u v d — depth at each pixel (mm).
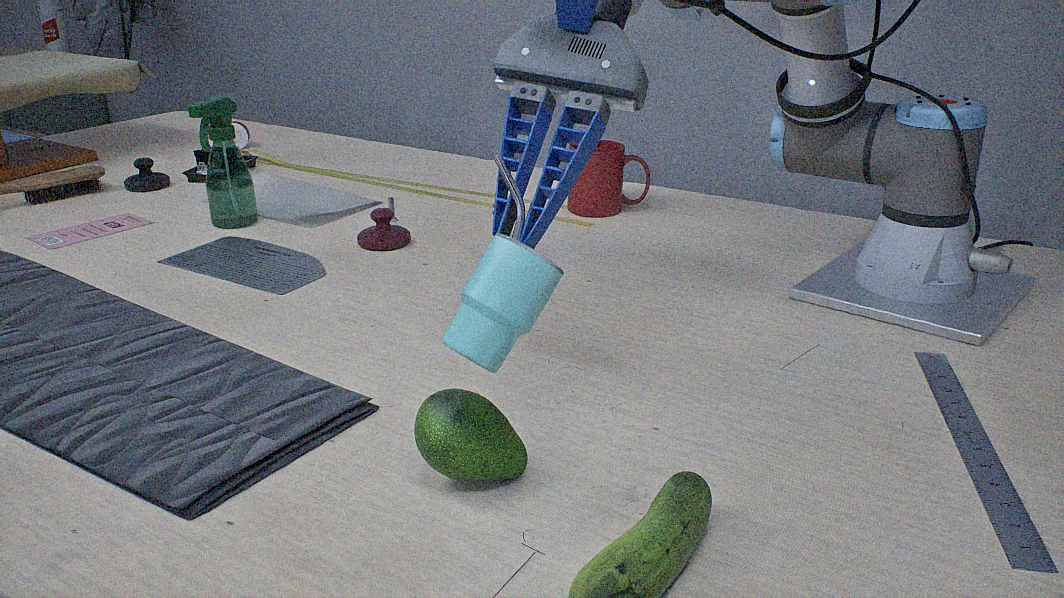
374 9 2150
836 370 865
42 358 893
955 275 973
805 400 812
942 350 901
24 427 774
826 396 818
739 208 1347
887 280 988
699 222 1289
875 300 987
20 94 1506
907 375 853
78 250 1221
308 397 810
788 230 1250
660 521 585
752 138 1718
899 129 955
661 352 906
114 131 1926
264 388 827
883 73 1545
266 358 890
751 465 717
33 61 1685
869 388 831
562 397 824
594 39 613
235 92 2547
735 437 756
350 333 960
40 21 3000
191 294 1069
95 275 1132
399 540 637
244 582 599
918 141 939
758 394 824
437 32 2065
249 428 763
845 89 963
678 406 805
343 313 1009
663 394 826
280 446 729
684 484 626
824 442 747
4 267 1134
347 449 748
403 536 641
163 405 802
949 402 801
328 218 1333
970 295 991
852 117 977
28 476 719
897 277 980
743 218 1303
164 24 2628
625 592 528
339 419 780
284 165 1627
